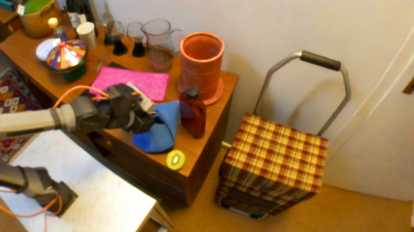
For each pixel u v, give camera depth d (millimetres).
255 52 823
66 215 470
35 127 341
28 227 414
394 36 541
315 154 675
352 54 643
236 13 767
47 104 1406
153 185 1102
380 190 918
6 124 305
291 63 776
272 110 960
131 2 974
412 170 729
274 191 708
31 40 1054
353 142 811
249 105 1009
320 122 870
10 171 350
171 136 659
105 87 832
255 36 784
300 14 661
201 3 810
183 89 848
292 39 722
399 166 756
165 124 677
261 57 823
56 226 438
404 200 878
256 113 820
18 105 1500
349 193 1031
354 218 900
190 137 702
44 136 662
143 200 537
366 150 801
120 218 489
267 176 634
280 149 704
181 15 885
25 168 406
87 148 1311
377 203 934
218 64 718
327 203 1011
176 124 685
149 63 956
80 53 826
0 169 326
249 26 772
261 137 744
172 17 913
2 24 1151
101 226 463
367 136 756
